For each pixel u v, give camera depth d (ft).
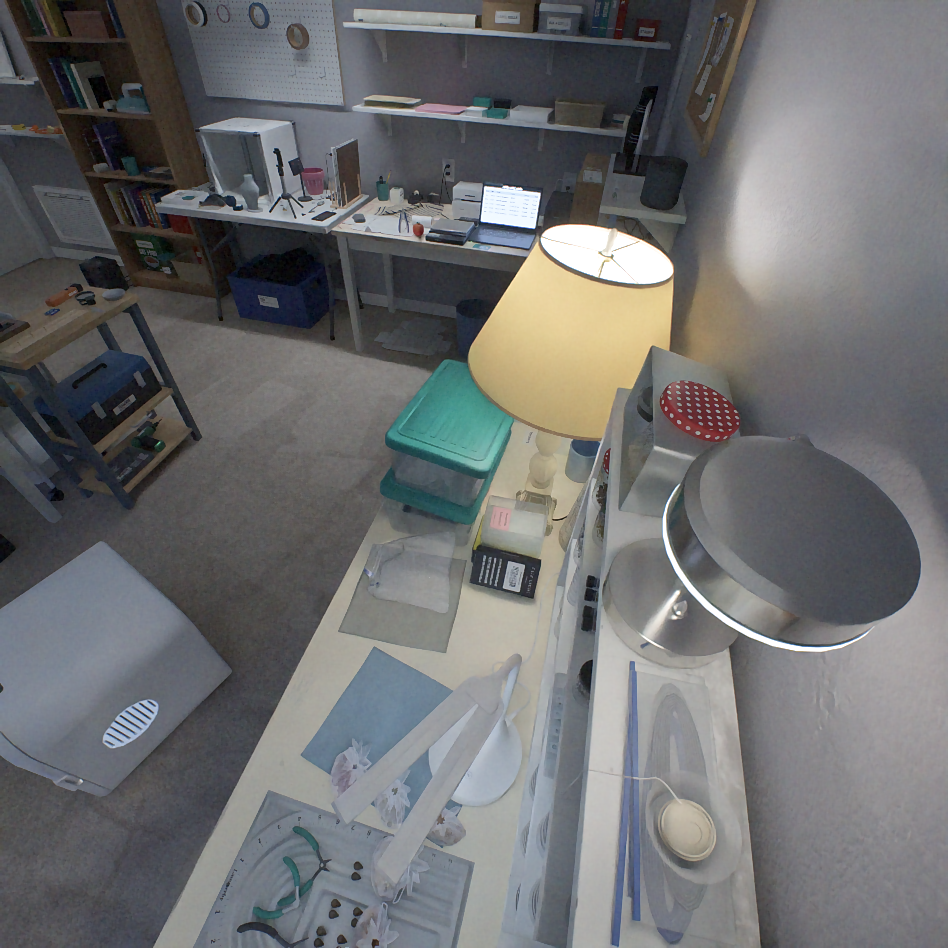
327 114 8.648
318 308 10.457
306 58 8.038
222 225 10.721
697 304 2.660
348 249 8.275
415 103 7.734
